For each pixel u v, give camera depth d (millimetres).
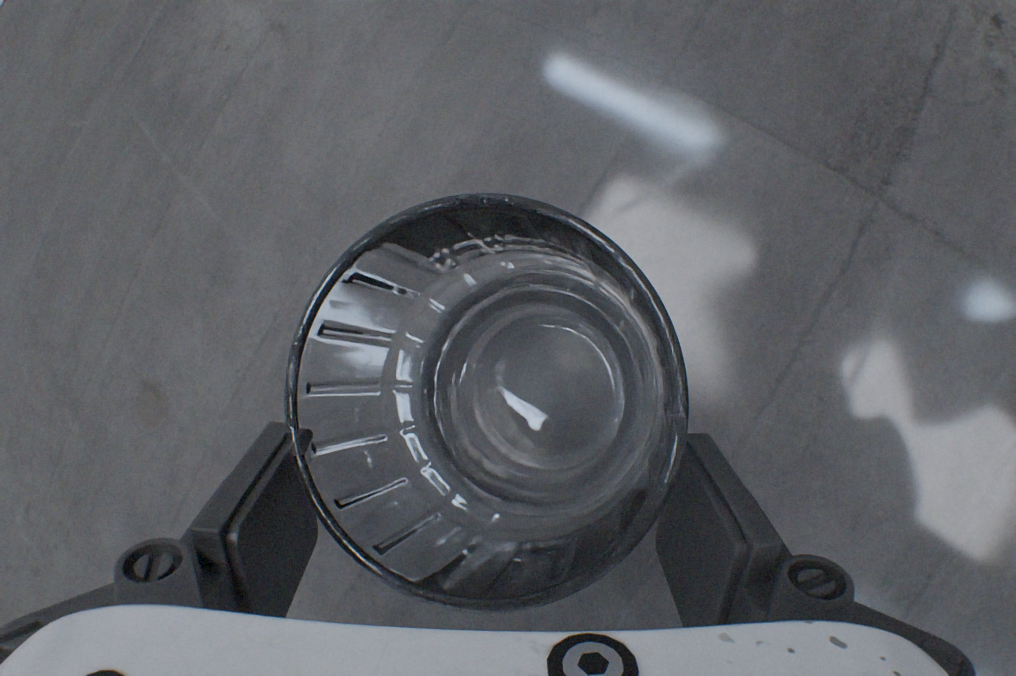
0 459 270
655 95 191
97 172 261
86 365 252
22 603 260
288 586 104
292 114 229
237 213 232
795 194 177
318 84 227
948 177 163
